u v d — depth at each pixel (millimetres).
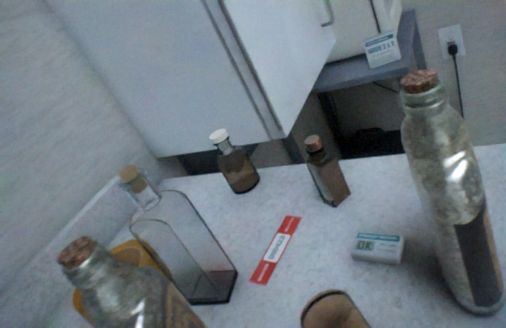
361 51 1054
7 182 508
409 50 985
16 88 535
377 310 325
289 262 410
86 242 232
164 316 253
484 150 431
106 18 568
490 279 262
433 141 235
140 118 680
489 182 390
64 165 578
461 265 259
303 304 360
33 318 492
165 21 532
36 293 498
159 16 531
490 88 1323
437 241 271
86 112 623
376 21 1000
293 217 467
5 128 515
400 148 1357
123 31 571
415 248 360
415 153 247
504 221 346
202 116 621
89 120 625
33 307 493
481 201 232
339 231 418
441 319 297
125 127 685
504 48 1231
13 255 502
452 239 248
